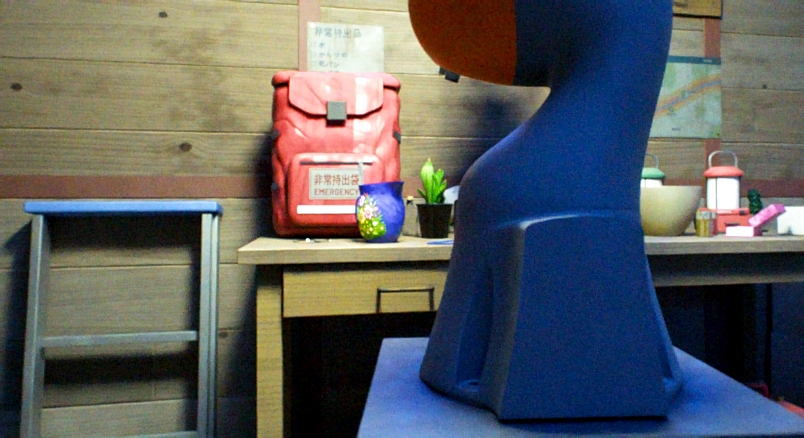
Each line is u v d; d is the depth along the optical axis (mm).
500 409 451
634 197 539
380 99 1440
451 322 538
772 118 2040
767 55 2038
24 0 1565
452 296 549
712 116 1984
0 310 1548
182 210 1531
